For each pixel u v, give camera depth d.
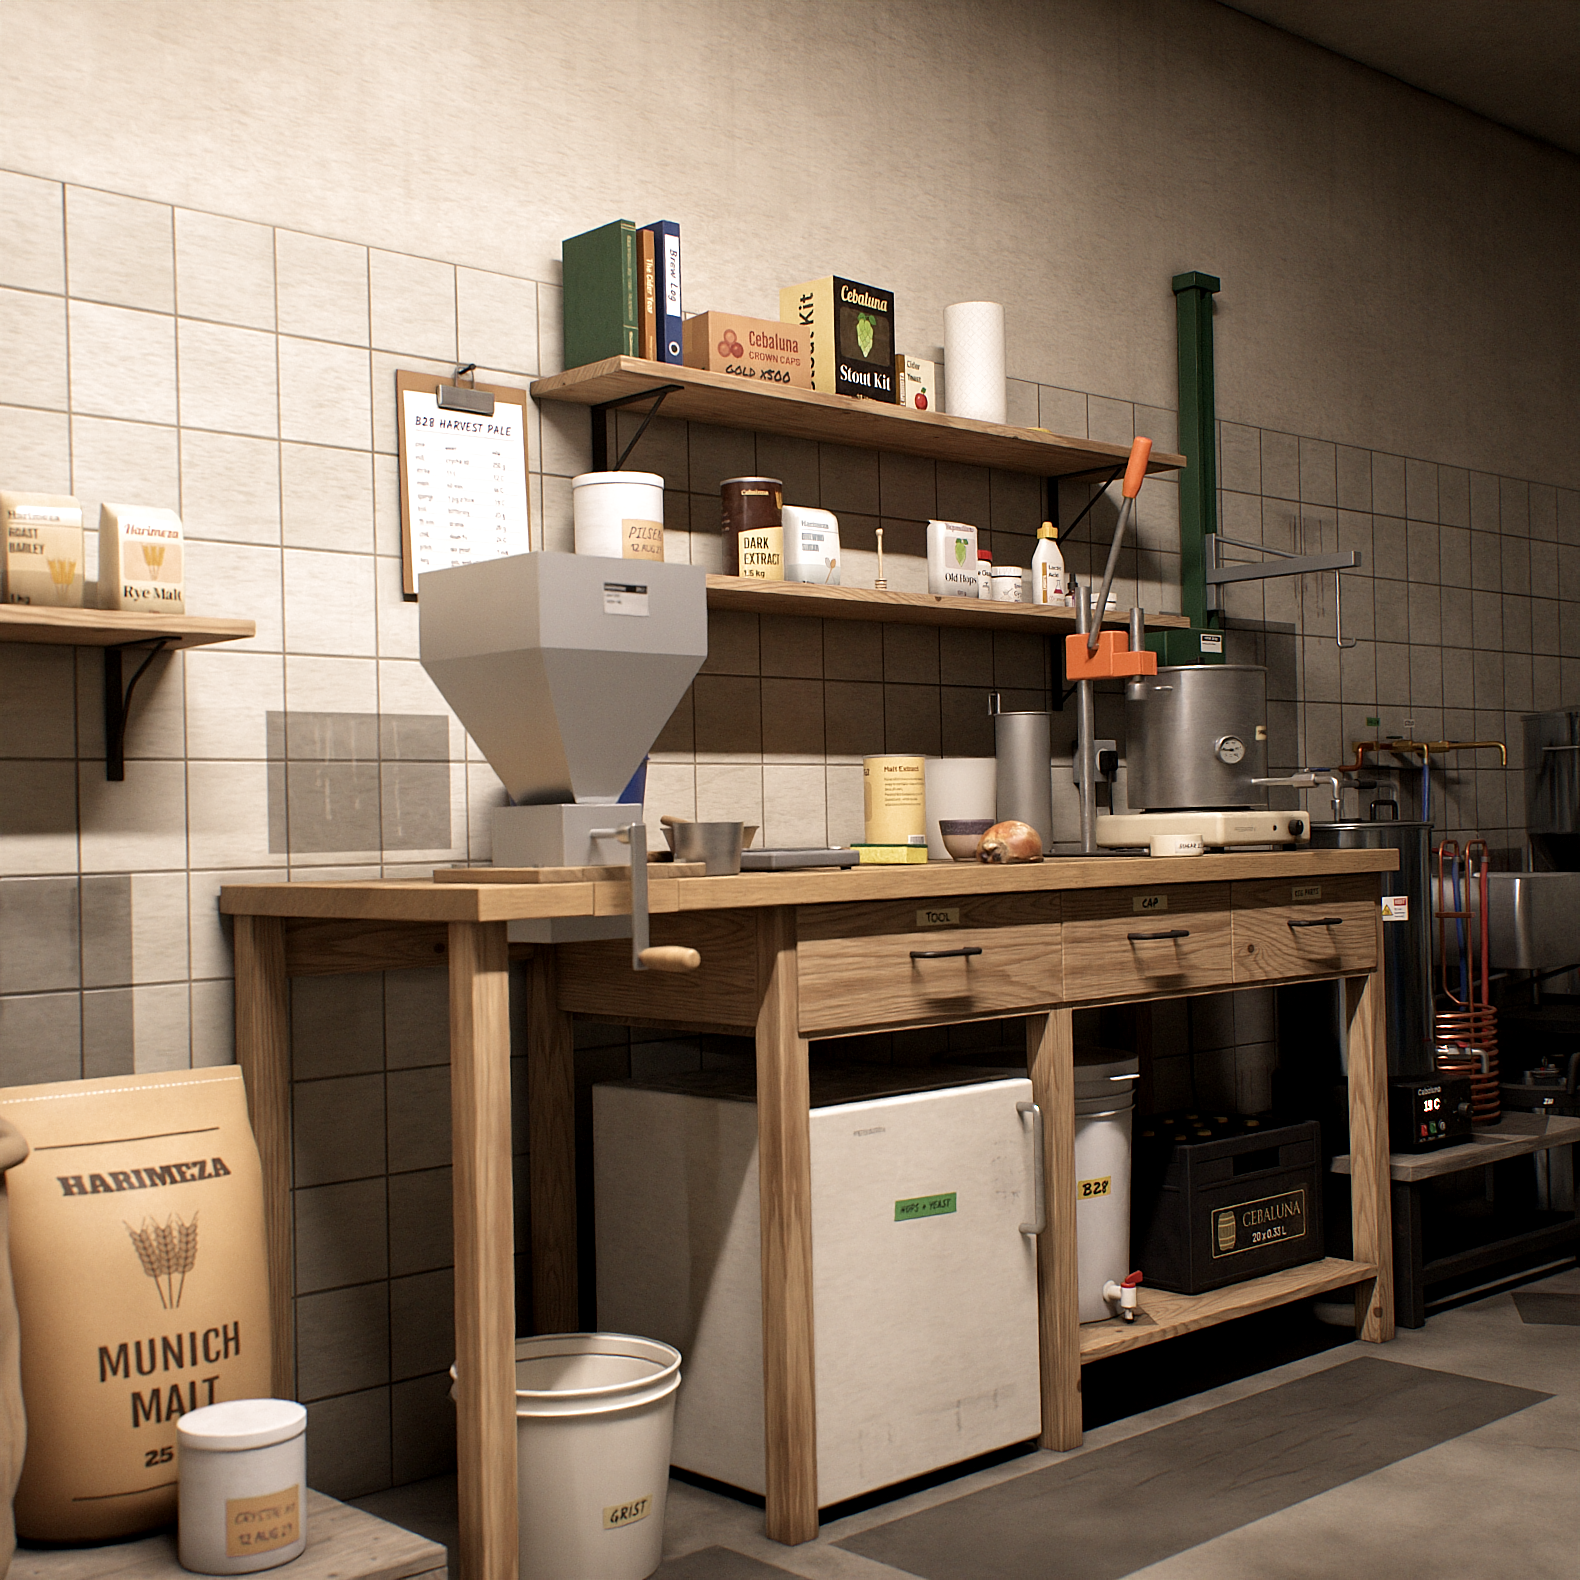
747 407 3.295
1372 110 4.868
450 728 3.067
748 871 2.903
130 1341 2.344
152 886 2.742
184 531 2.784
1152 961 3.236
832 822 3.605
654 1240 2.997
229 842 2.819
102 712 2.700
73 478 2.681
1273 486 4.555
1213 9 4.440
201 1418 2.304
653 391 3.146
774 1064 2.707
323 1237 2.905
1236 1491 2.879
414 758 3.023
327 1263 2.908
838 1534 2.735
